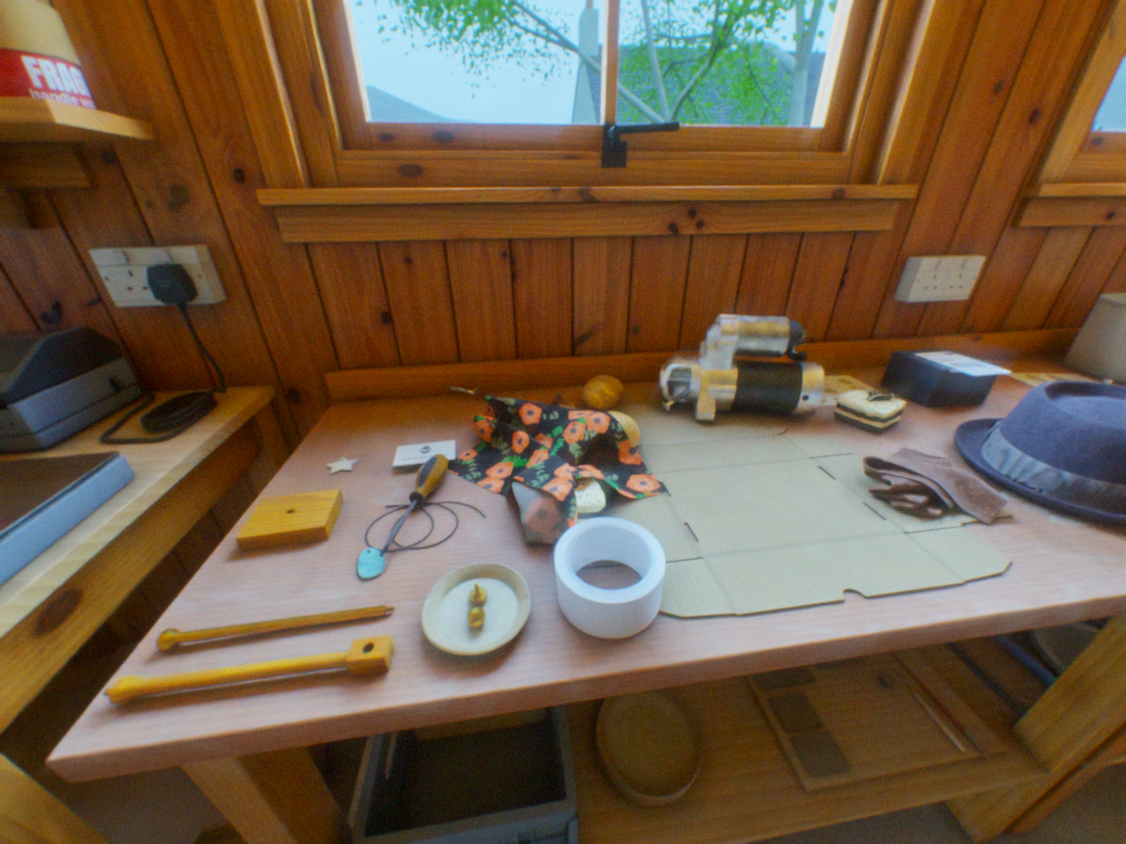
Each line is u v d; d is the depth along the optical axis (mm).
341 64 641
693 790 726
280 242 695
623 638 368
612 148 708
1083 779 785
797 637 367
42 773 773
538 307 805
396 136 692
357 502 540
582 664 347
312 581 427
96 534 440
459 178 706
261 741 314
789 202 771
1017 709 1115
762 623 379
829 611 390
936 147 776
